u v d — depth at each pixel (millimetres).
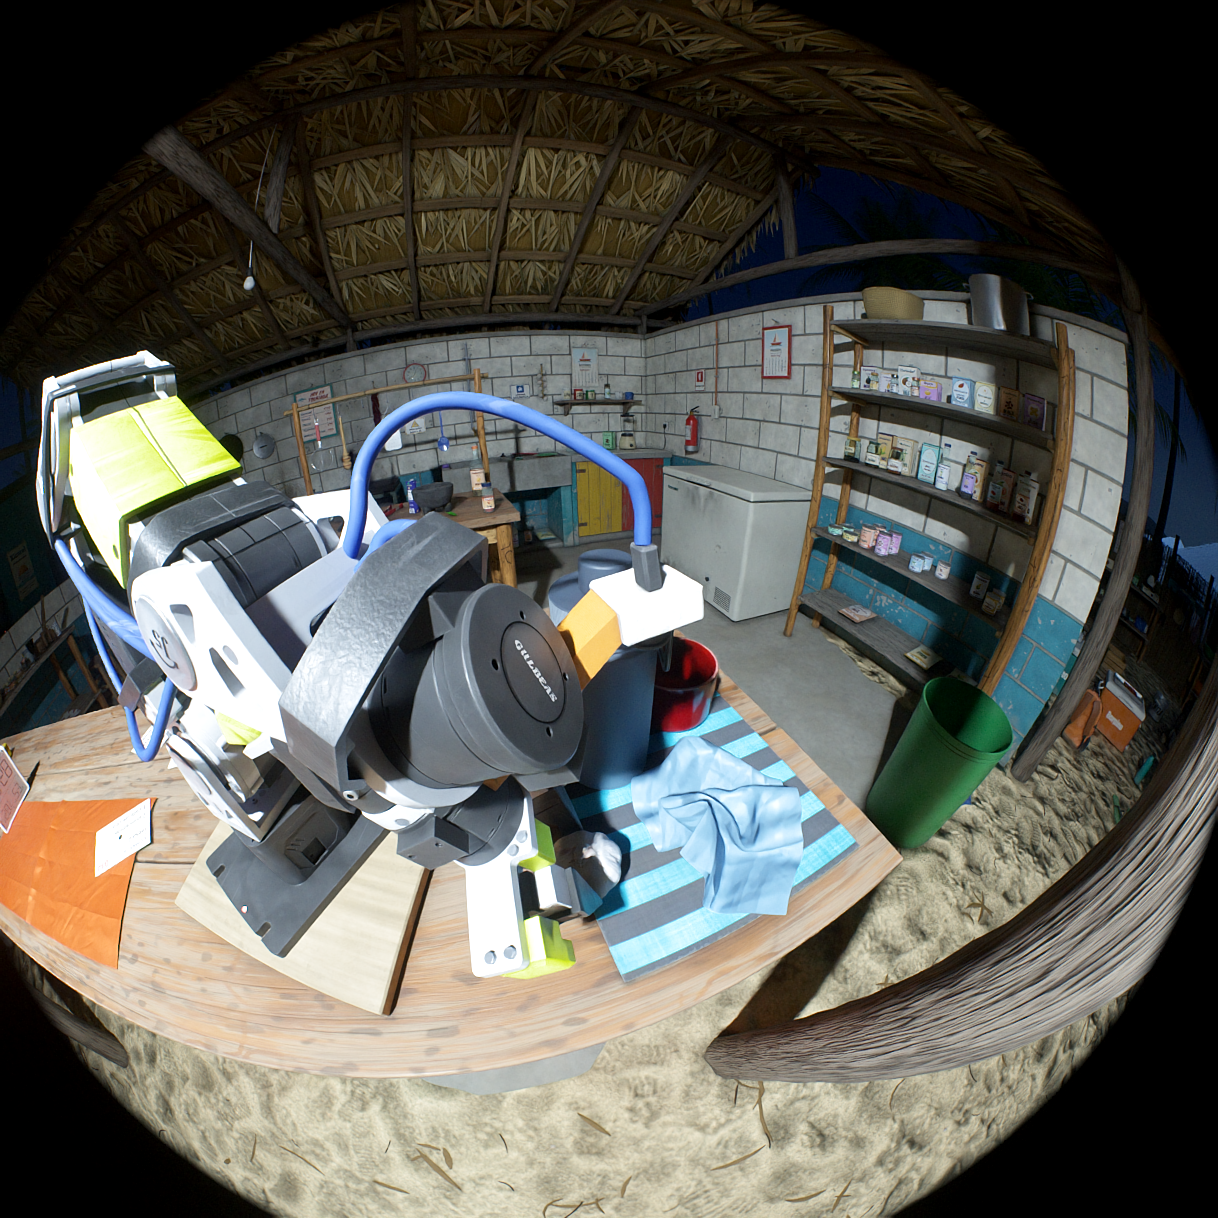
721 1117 429
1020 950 88
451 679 90
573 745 117
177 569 69
